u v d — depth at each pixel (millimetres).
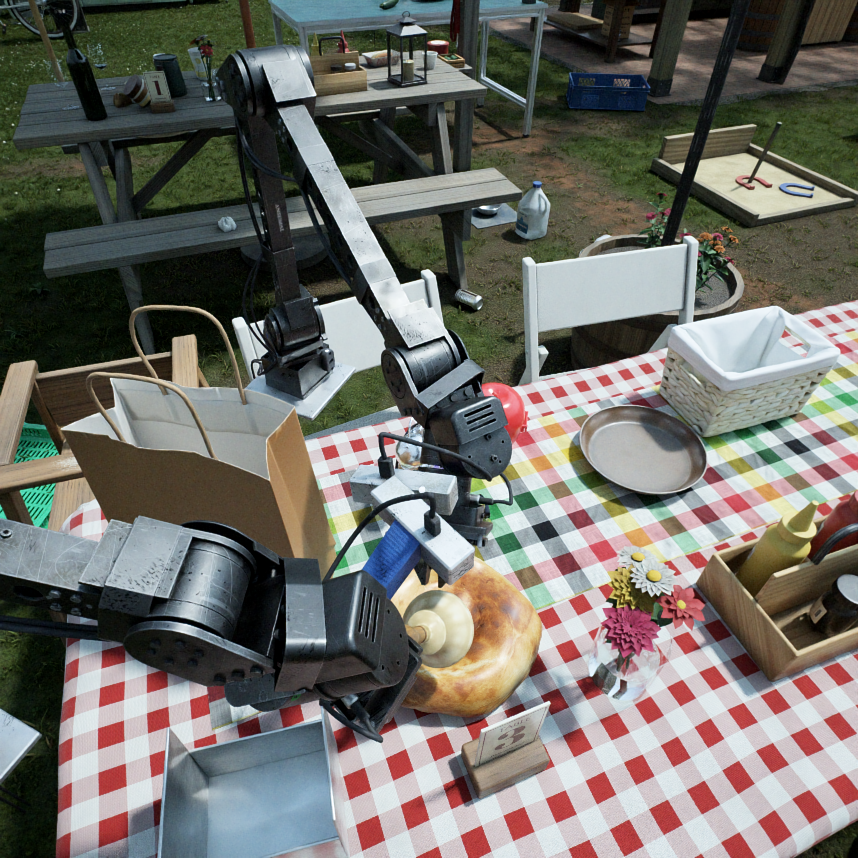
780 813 631
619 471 977
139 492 649
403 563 423
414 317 602
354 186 3667
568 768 666
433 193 2458
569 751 679
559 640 775
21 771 1327
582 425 1022
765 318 1085
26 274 2887
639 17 7187
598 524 907
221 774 655
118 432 589
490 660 706
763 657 737
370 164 3891
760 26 6031
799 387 1025
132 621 331
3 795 1293
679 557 867
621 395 1124
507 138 4298
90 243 2137
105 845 610
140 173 3801
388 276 625
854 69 5712
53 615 1205
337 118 3197
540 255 3045
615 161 3984
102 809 633
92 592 329
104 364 1254
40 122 2191
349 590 362
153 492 638
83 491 1257
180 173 3804
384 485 451
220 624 339
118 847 610
